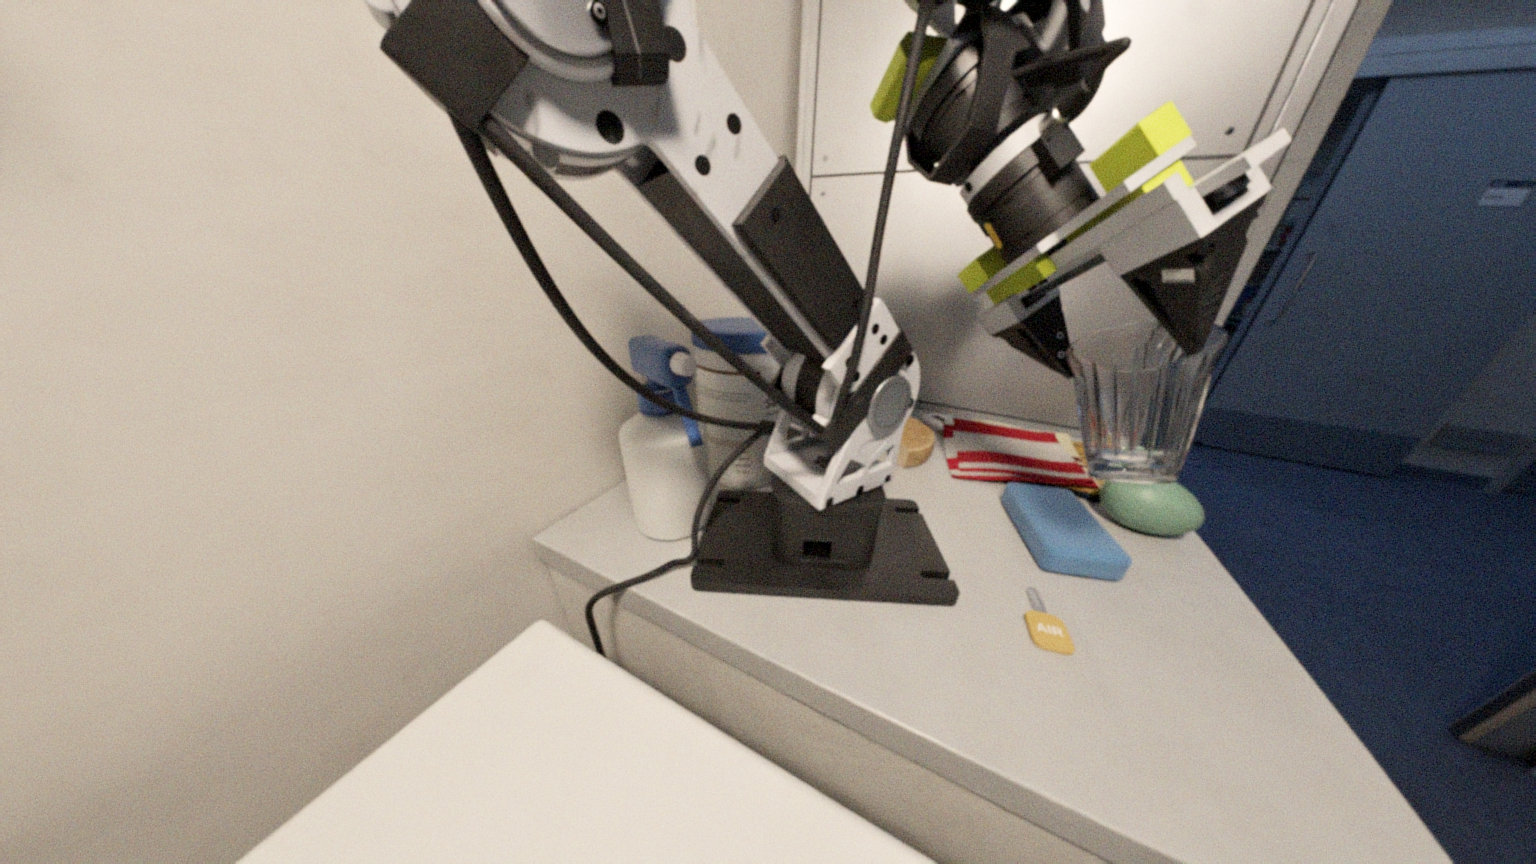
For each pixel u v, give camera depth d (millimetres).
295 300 185
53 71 122
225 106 154
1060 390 547
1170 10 368
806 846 166
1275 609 1363
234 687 194
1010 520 373
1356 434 2291
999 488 427
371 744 257
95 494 147
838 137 543
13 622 137
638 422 296
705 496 301
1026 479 424
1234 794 177
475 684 225
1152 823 167
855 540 279
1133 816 170
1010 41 197
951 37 202
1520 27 1528
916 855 165
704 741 203
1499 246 1788
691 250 202
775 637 250
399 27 85
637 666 355
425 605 270
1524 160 1662
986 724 205
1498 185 1720
